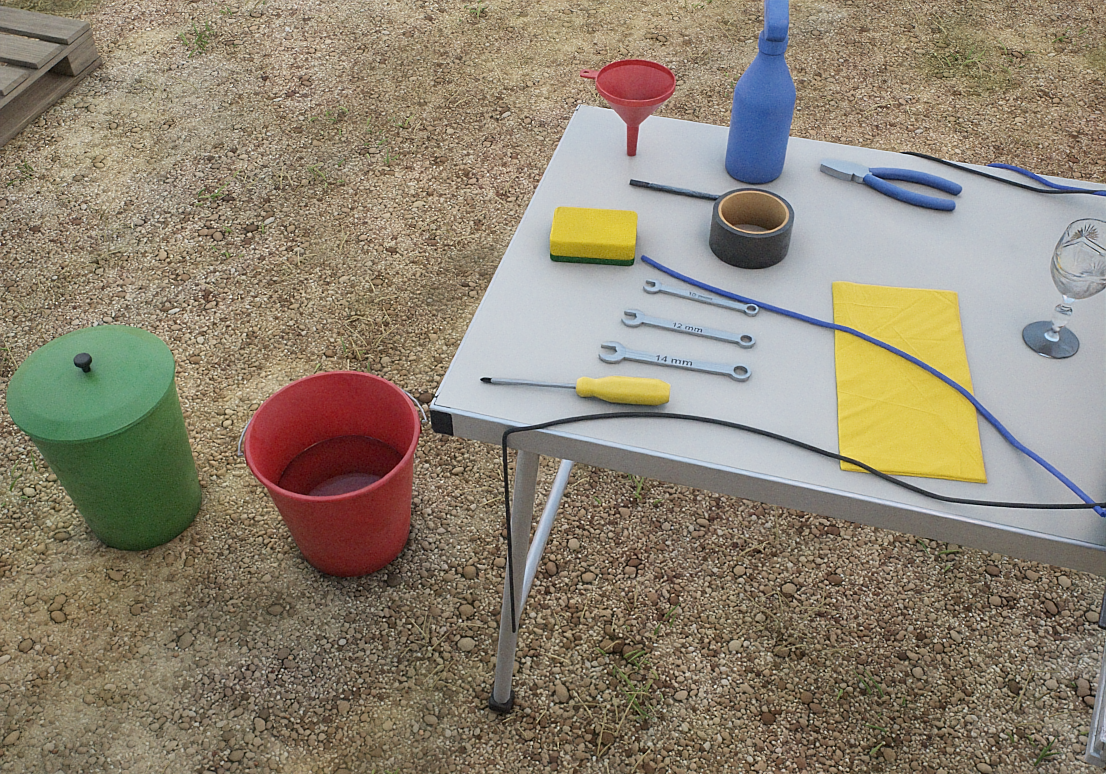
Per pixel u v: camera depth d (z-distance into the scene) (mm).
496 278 1345
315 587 1901
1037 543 1085
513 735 1712
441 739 1708
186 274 2477
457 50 3153
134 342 1819
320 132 2867
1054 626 1843
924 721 1723
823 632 1837
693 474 1156
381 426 1934
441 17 3287
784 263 1363
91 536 1978
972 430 1166
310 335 2338
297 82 3037
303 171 2748
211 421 2169
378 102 2965
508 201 2659
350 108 2945
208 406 2197
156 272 2482
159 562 1939
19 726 1726
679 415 1181
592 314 1300
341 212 2632
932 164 1507
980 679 1776
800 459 1145
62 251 2534
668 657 1805
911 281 1339
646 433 1170
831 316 1296
